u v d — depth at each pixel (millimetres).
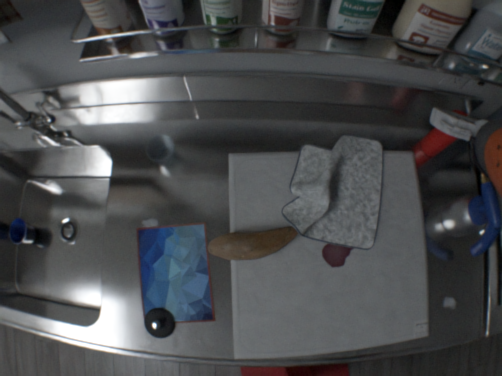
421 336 642
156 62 648
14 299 765
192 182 734
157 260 688
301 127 767
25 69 603
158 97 764
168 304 665
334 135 763
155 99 772
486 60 404
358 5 382
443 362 1419
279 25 405
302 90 732
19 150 760
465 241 699
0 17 339
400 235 703
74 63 617
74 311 790
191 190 729
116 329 650
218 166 743
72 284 894
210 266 689
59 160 838
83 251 921
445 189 732
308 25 463
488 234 565
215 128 766
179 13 424
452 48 463
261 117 773
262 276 683
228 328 656
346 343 644
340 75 688
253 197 724
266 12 420
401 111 783
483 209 578
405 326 650
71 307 839
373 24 426
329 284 678
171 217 714
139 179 735
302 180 723
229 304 669
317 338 648
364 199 719
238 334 651
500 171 380
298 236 704
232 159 745
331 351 640
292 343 646
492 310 651
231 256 651
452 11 346
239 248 646
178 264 687
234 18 427
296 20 427
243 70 687
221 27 407
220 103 782
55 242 926
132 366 1430
